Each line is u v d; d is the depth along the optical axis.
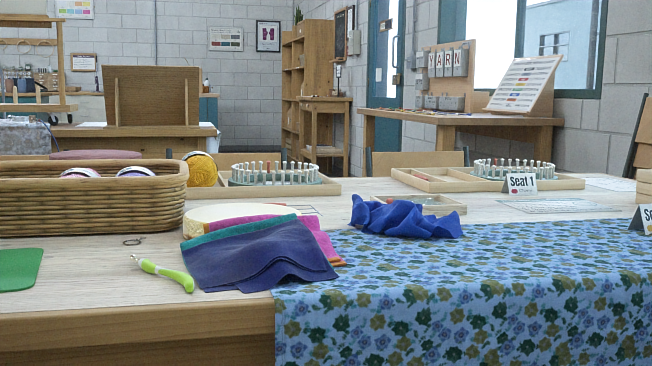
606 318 0.740
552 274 0.745
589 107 2.717
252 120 9.561
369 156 1.863
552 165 1.480
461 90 3.440
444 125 2.787
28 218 0.886
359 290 0.674
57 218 0.896
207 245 0.805
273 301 0.646
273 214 0.862
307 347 0.654
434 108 3.698
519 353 0.719
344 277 0.729
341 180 1.523
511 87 3.152
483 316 0.699
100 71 8.922
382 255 0.830
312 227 0.880
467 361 0.704
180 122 3.031
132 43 8.965
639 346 0.760
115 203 0.910
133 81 2.849
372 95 5.772
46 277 0.711
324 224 1.020
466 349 0.701
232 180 1.354
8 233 0.885
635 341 0.757
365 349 0.670
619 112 2.531
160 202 0.926
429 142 4.481
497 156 3.528
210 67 9.284
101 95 8.576
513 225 1.031
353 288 0.680
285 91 8.641
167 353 0.685
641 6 2.388
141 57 9.028
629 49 2.462
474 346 0.703
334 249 0.858
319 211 1.129
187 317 0.625
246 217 0.845
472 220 1.071
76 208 0.899
